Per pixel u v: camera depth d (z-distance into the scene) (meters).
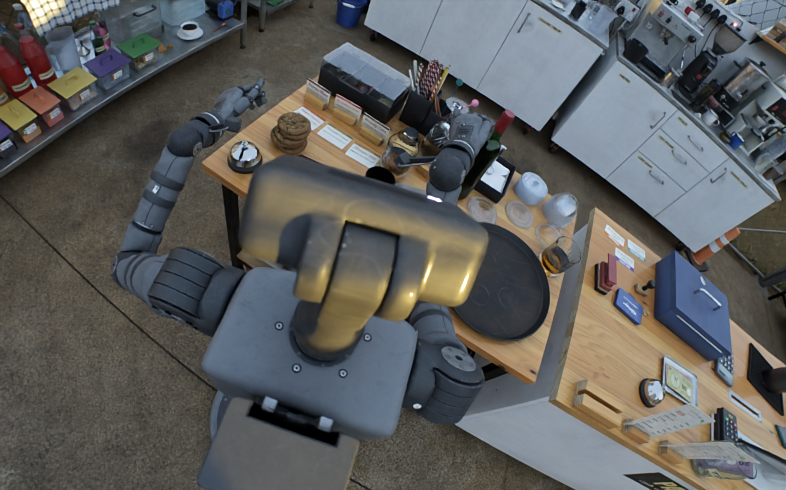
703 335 0.985
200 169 1.718
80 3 1.076
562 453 1.120
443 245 0.263
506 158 2.449
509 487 1.372
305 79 2.268
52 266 1.272
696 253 2.586
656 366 0.958
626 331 0.990
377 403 0.399
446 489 1.311
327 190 0.247
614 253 1.146
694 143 1.934
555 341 1.022
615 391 0.873
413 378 0.451
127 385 1.171
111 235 1.422
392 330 0.449
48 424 1.009
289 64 2.303
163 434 1.132
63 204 1.410
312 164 0.297
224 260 1.531
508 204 1.100
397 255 0.252
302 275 0.239
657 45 1.974
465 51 2.373
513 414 1.062
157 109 1.821
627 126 2.155
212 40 1.949
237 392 0.418
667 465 0.797
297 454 0.271
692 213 2.270
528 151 2.574
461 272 0.270
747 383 1.055
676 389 0.930
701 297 1.048
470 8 2.150
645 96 1.966
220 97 0.726
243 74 2.138
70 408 1.060
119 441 1.068
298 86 2.215
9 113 1.218
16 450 0.942
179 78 1.978
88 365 1.153
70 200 1.430
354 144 1.035
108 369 1.173
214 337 0.387
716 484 0.806
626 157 2.297
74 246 1.344
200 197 1.644
